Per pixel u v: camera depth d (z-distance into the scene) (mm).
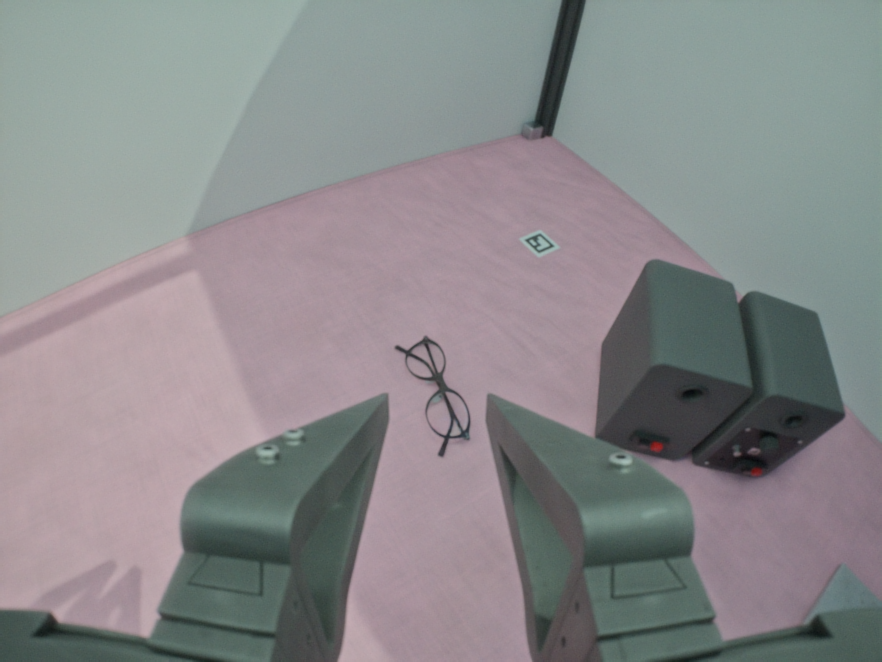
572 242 707
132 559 377
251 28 484
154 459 443
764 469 460
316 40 544
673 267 455
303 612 72
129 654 51
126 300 563
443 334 579
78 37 377
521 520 109
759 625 386
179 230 631
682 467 497
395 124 720
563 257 684
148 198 564
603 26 681
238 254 629
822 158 484
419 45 633
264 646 55
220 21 455
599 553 67
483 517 449
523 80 791
